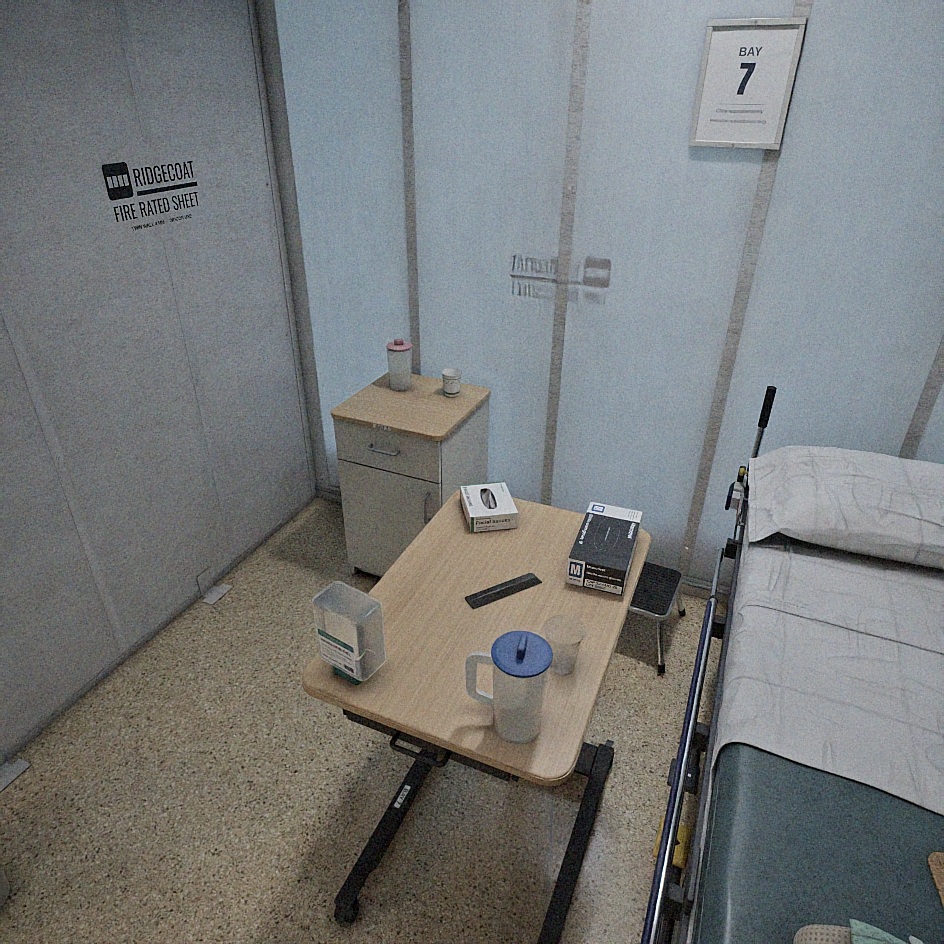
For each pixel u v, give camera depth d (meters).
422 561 1.547
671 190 2.074
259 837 1.846
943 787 1.166
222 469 2.664
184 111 2.152
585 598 1.440
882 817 1.122
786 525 1.720
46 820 1.885
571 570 1.463
